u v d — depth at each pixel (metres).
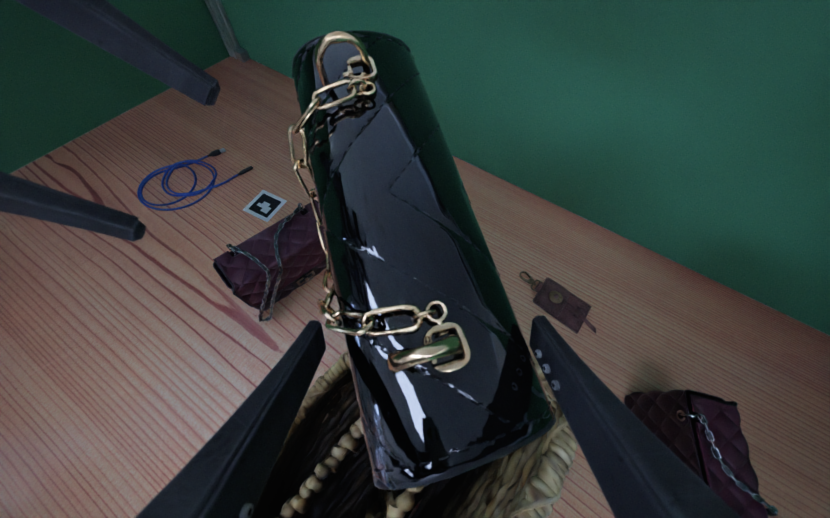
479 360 0.090
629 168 0.571
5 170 0.633
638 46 0.434
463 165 0.768
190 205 0.638
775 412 0.530
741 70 0.398
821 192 0.450
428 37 0.583
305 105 0.129
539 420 0.089
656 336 0.582
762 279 0.599
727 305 0.630
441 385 0.086
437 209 0.108
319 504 0.402
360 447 0.442
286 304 0.552
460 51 0.571
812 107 0.390
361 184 0.108
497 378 0.089
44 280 0.537
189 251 0.588
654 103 0.474
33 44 0.585
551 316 0.584
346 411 0.461
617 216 0.663
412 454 0.081
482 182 0.745
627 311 0.603
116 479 0.412
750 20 0.363
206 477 0.055
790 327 0.616
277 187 0.683
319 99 0.115
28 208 0.074
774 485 0.475
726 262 0.611
